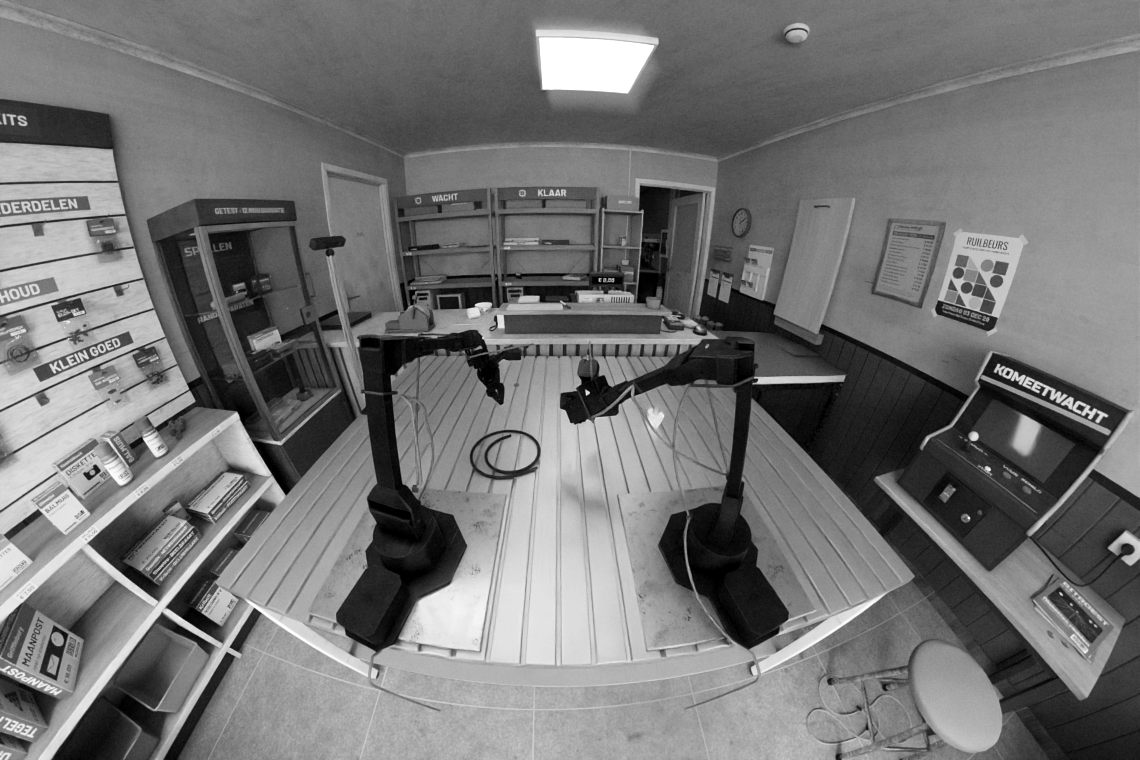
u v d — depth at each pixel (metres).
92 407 0.424
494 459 0.775
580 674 0.670
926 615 0.660
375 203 2.379
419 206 2.594
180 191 0.694
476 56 1.121
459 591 0.431
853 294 1.387
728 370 0.336
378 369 0.389
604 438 0.862
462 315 1.875
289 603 0.353
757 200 2.232
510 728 0.621
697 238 3.281
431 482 0.684
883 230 1.120
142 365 0.601
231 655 0.583
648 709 0.668
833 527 0.500
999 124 0.427
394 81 1.234
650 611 0.401
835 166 1.354
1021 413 0.431
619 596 0.449
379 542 0.428
